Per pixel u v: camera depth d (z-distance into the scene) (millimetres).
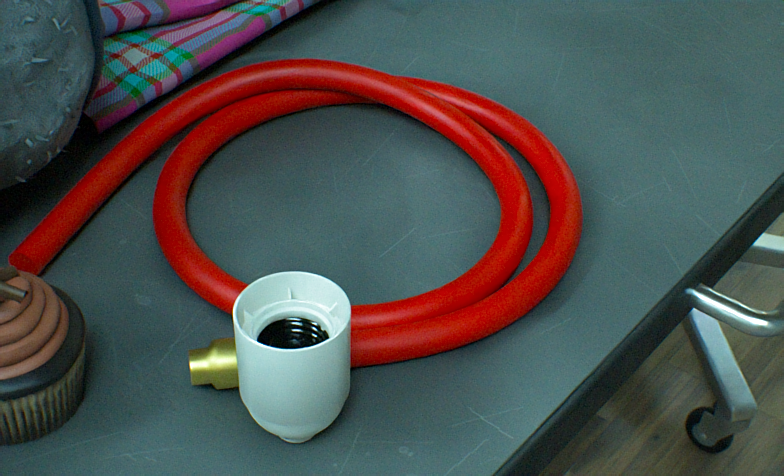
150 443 561
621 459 1558
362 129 726
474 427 570
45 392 546
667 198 687
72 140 714
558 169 678
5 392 531
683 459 1560
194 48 742
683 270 646
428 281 637
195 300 625
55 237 636
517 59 779
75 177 691
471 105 720
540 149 691
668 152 715
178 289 630
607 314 623
